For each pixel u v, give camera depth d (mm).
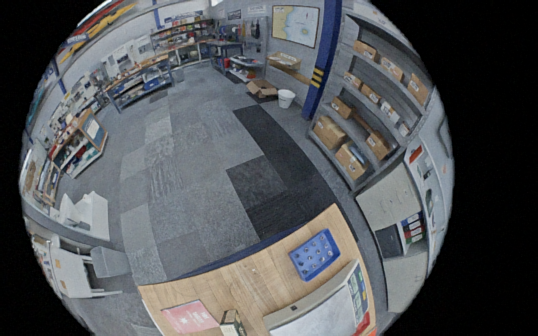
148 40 2465
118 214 1262
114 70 2573
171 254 1076
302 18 820
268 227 1194
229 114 2018
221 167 1538
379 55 336
